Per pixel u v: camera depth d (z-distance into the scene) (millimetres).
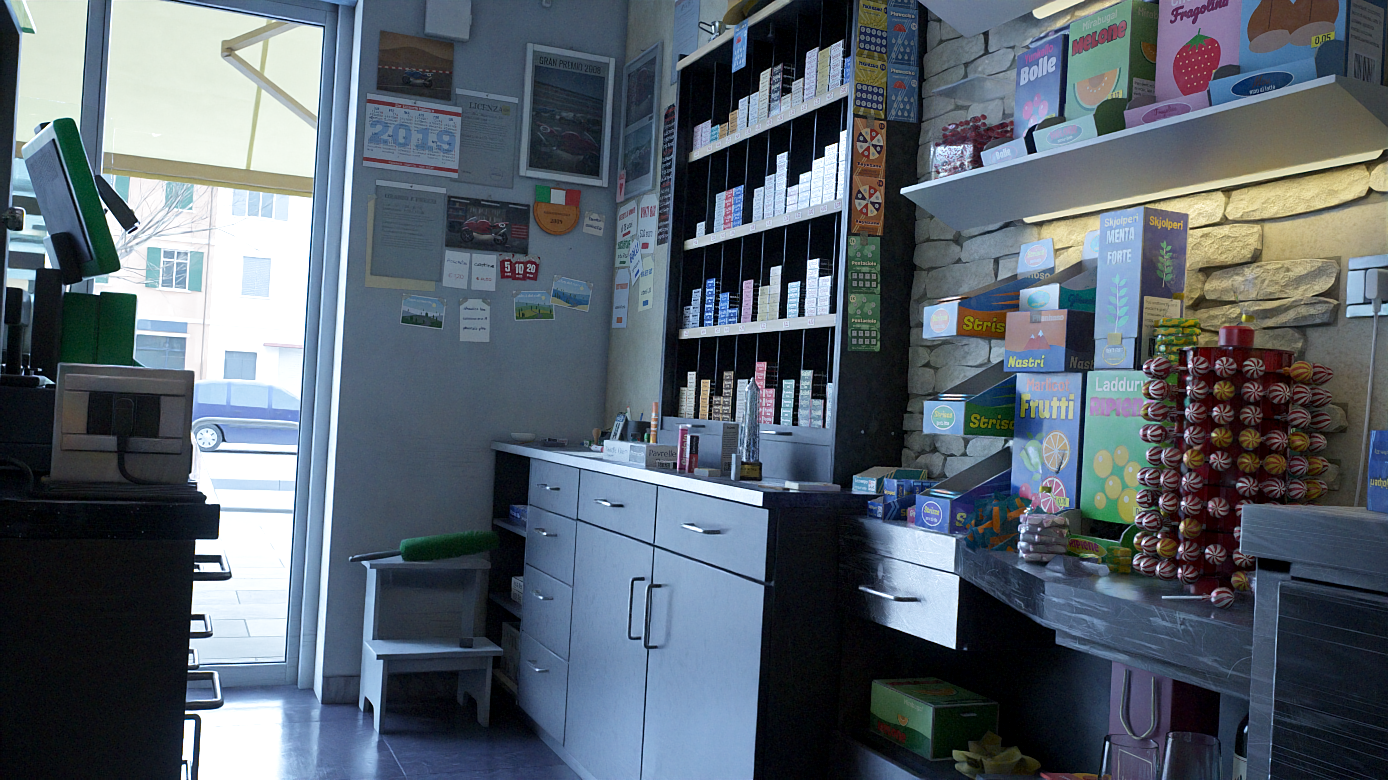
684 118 3414
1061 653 2071
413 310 4078
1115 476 1774
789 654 2278
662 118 3995
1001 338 2017
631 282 4179
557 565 3450
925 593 2032
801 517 2285
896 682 2280
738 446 2909
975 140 2118
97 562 1101
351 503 4004
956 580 1955
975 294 2136
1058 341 1866
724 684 2393
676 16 3926
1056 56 1971
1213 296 1812
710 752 2434
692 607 2558
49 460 1362
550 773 3365
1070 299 1882
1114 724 1729
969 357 2363
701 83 3419
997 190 2068
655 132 4019
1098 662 1989
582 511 3270
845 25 2785
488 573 4174
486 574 4190
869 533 2201
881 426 2531
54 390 1364
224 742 3483
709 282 3247
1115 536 1819
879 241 2523
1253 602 1381
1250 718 1067
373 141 4016
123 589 1110
